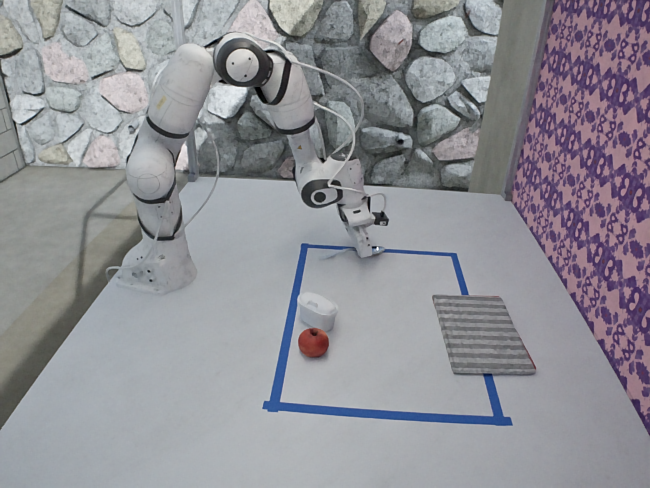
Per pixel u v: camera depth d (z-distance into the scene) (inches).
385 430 32.87
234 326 42.16
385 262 52.31
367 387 36.41
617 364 37.69
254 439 31.86
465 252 54.75
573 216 48.09
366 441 32.02
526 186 62.17
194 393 35.20
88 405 33.48
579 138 47.27
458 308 44.51
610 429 32.69
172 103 37.42
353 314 44.23
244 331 41.63
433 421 33.61
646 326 34.11
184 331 41.28
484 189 104.33
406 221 61.07
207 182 70.05
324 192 45.78
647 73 34.97
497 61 98.39
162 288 46.03
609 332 39.50
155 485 28.31
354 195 47.29
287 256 52.73
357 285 48.33
